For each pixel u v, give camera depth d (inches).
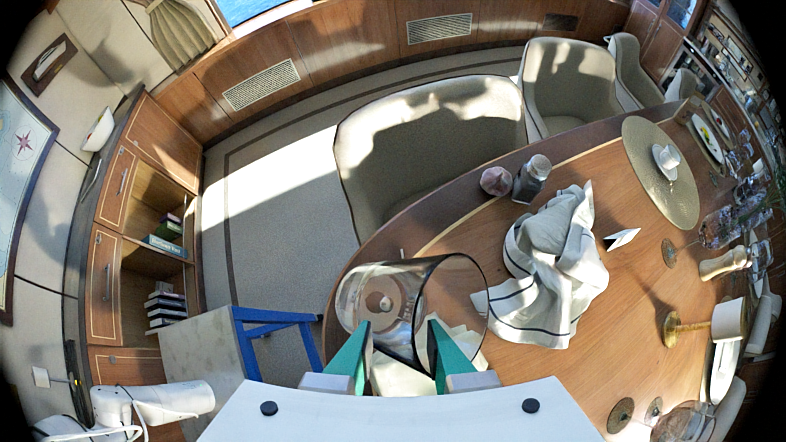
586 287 12.57
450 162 25.89
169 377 17.59
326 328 14.65
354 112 17.73
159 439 16.39
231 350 18.40
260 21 42.60
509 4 49.86
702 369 6.61
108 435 4.17
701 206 12.38
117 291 22.77
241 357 18.48
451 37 59.71
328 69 59.32
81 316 13.94
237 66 47.17
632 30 49.03
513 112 18.88
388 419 2.32
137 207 42.32
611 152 16.41
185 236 48.90
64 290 15.70
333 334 14.46
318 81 61.76
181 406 12.43
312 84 61.92
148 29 28.27
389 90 63.05
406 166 24.03
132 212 40.25
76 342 12.03
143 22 25.63
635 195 14.63
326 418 2.30
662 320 10.52
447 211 16.46
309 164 56.73
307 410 2.41
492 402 2.40
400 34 55.46
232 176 59.63
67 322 13.39
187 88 44.67
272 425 2.07
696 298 9.78
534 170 12.68
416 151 22.65
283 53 49.78
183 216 51.34
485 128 21.80
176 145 47.94
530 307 13.34
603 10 47.59
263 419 2.14
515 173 16.84
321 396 2.69
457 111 19.56
